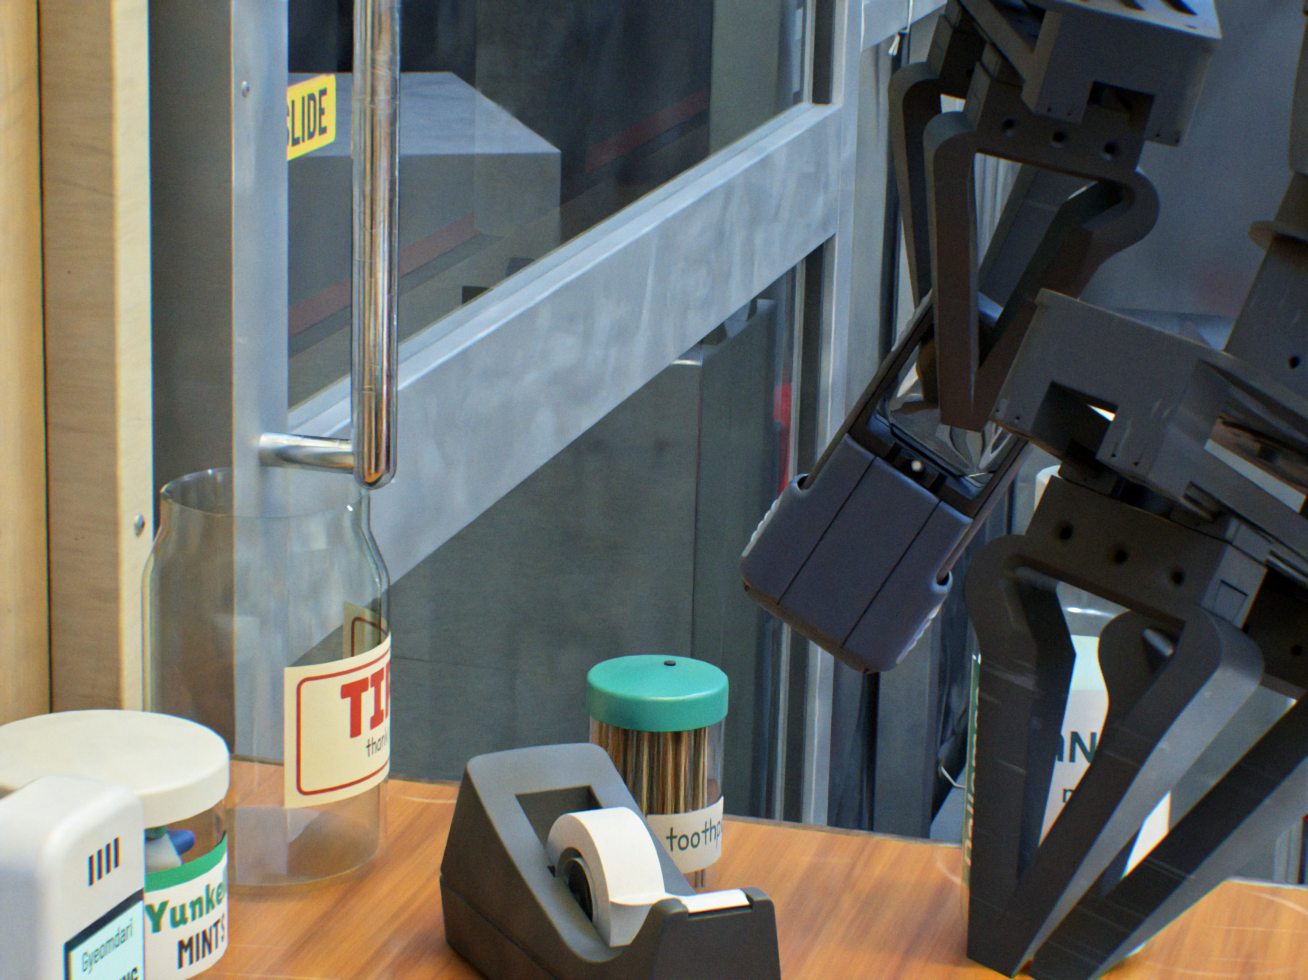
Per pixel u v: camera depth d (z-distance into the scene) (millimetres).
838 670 3162
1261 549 621
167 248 1315
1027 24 779
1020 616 629
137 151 1236
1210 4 774
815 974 1136
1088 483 625
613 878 1072
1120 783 615
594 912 1083
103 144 1220
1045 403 595
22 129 1212
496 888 1106
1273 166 3946
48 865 761
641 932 1021
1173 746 614
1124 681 677
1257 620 667
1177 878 657
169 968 1066
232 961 1132
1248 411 620
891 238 3182
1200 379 583
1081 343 593
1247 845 662
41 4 1213
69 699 1278
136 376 1254
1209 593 609
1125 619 682
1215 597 611
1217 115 3949
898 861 1238
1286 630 664
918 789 3305
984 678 631
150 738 1088
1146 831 1135
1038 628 631
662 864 1108
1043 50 733
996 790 633
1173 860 659
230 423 1326
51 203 1231
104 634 1267
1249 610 669
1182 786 2626
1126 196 782
